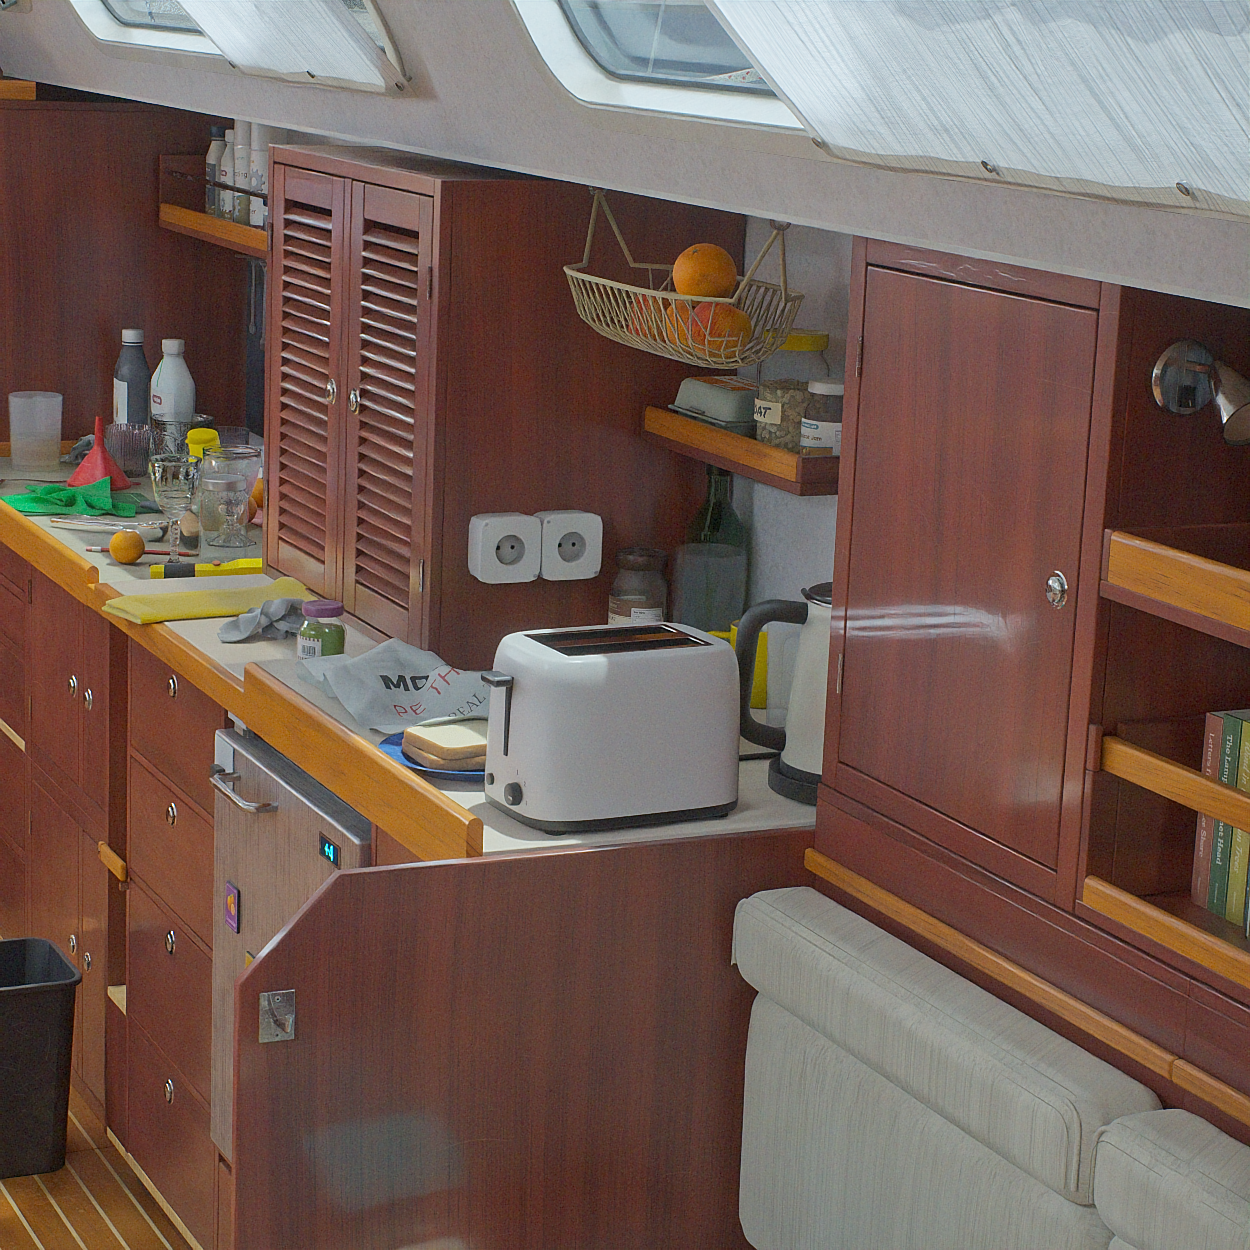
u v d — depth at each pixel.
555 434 3.643
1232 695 2.647
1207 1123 2.417
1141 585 2.500
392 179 3.651
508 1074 2.942
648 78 3.107
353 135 3.967
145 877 4.006
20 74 5.551
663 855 2.966
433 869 2.858
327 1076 2.856
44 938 4.447
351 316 3.809
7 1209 4.202
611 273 3.630
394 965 2.862
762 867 3.020
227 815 3.612
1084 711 2.587
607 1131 3.006
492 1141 2.951
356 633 3.845
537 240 3.578
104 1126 4.272
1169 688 2.615
